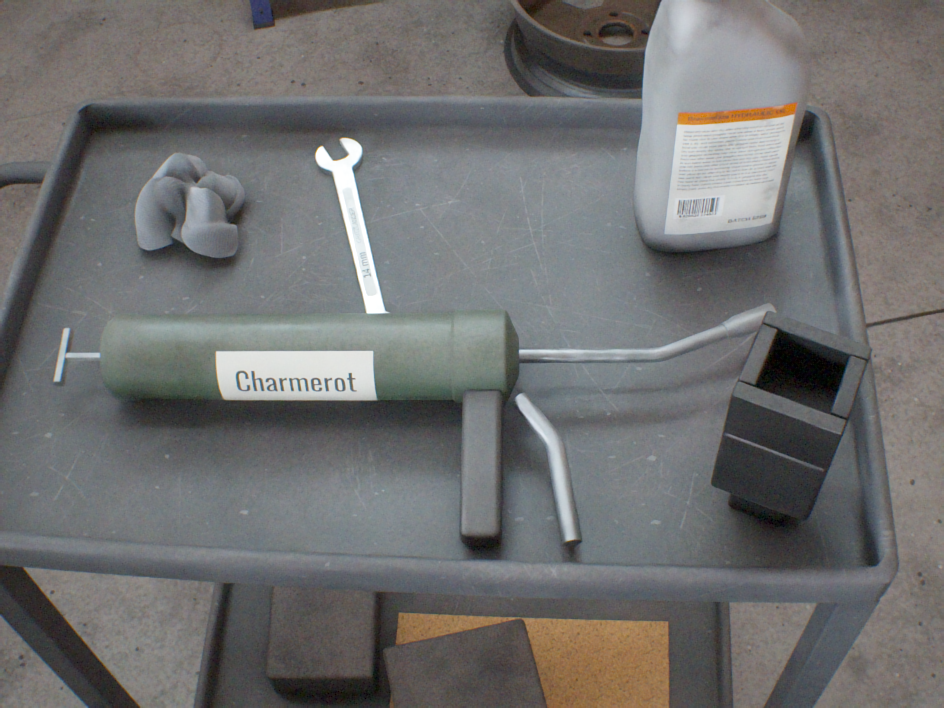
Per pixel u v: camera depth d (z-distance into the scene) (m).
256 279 0.859
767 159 0.785
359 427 0.782
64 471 0.769
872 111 2.099
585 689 1.327
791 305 0.828
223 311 0.843
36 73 2.252
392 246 0.872
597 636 1.364
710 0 0.689
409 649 1.301
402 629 1.379
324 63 2.221
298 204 0.900
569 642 1.361
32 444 0.782
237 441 0.779
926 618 1.532
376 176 0.914
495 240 0.872
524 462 0.763
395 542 0.733
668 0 0.709
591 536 0.730
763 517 0.726
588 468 0.758
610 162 0.914
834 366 0.650
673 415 0.779
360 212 0.884
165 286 0.859
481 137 0.934
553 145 0.926
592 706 1.314
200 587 1.604
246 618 1.395
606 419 0.779
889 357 1.784
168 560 0.701
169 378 0.761
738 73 0.719
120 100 0.937
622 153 0.919
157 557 0.701
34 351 0.828
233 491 0.757
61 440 0.784
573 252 0.862
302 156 0.930
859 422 0.748
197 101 0.932
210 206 0.854
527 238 0.872
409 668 1.288
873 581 0.674
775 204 0.826
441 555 0.726
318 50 2.244
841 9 2.272
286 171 0.921
